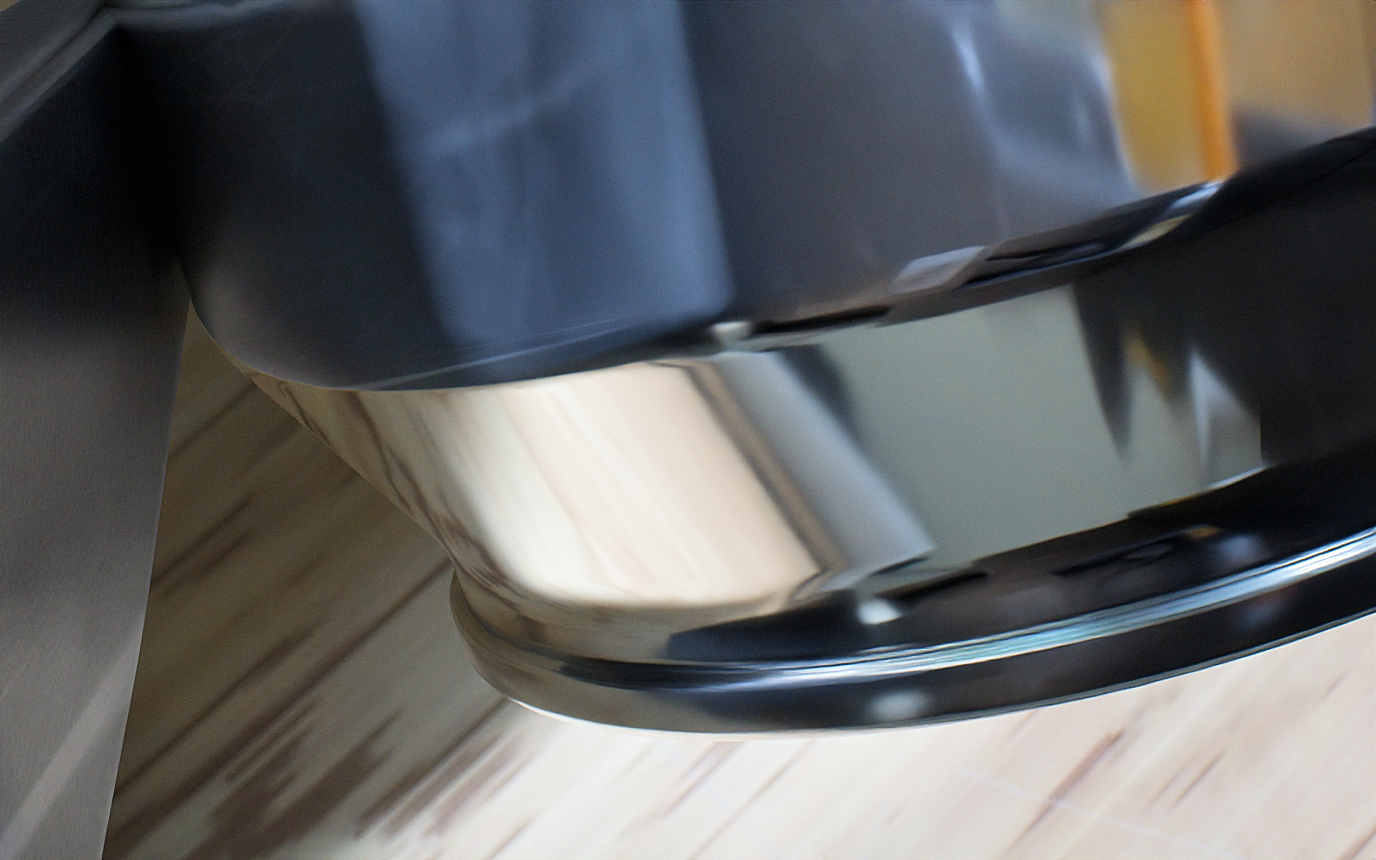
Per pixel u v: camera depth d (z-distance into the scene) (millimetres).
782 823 167
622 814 163
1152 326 104
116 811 152
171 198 126
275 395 125
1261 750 180
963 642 111
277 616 156
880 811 170
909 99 102
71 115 120
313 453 157
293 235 115
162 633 153
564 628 122
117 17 125
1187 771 178
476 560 125
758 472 109
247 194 117
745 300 104
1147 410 106
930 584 111
